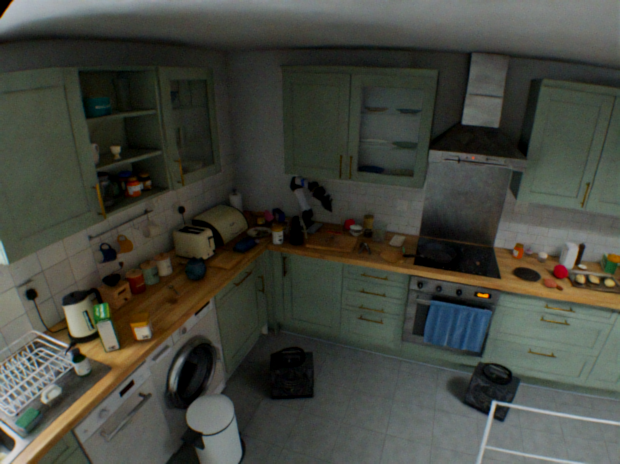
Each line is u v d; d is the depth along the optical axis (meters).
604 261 2.452
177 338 1.901
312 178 2.979
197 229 2.432
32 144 1.208
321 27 1.483
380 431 2.242
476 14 1.021
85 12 0.960
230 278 2.233
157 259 2.138
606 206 2.103
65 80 1.277
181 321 1.815
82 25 1.179
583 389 2.477
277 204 3.195
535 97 2.058
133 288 1.973
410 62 2.403
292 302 2.873
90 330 1.600
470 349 2.425
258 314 2.812
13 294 1.455
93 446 1.346
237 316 2.493
